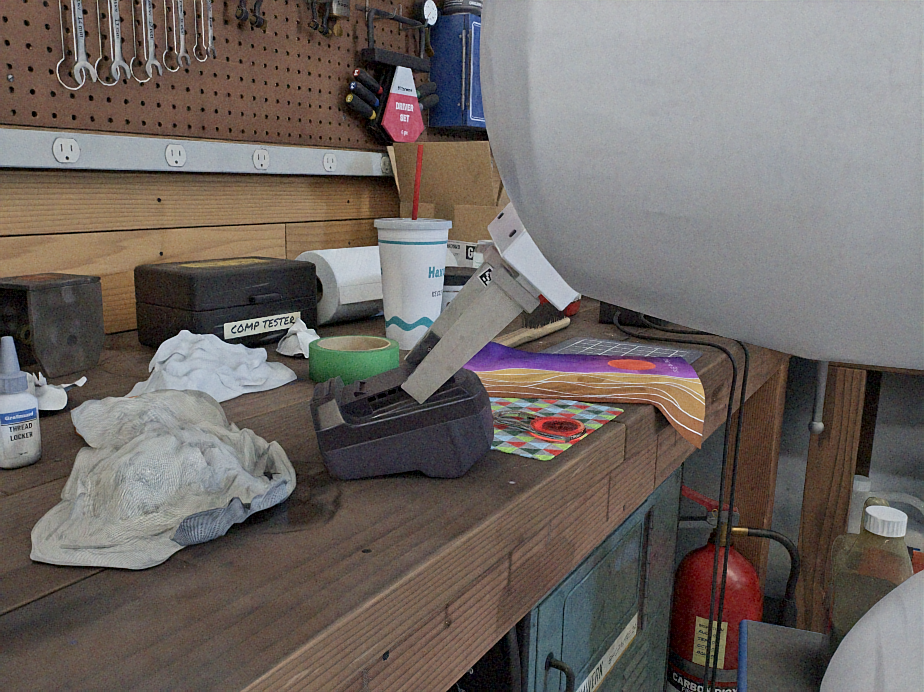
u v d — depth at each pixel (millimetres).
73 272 1021
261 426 695
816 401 1289
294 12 1289
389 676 477
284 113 1297
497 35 129
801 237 110
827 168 103
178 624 386
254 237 1277
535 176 128
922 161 98
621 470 798
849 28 96
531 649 951
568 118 119
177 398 615
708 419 1086
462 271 1113
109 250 1060
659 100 110
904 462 2079
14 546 463
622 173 119
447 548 474
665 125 111
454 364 561
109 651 363
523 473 595
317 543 475
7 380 569
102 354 958
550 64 118
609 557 1151
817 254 111
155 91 1089
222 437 586
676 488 1427
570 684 982
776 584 2305
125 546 462
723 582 1157
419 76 1598
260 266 1015
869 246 107
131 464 505
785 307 122
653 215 121
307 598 412
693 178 113
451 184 1379
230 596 413
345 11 1346
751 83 103
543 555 655
